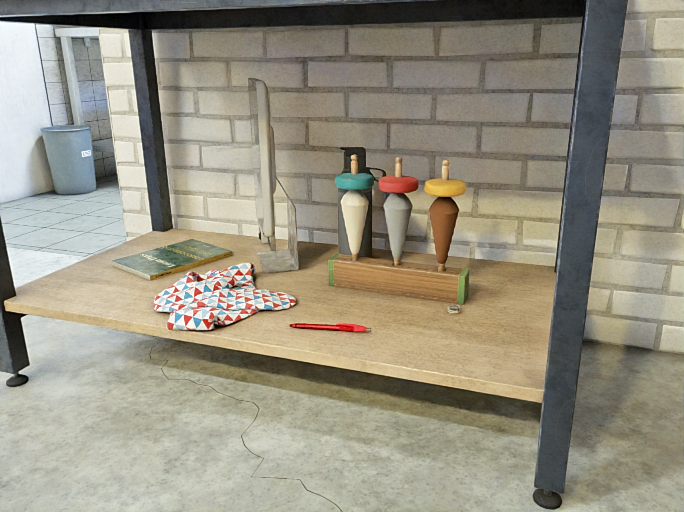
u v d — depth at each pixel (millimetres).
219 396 1127
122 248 1416
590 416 1054
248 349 951
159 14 1374
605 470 918
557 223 1276
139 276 1233
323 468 927
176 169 1568
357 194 1098
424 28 1247
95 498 871
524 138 1243
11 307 1113
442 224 1043
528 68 1202
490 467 926
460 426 1028
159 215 1537
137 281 1206
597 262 1270
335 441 991
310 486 889
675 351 1272
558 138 1221
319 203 1456
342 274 1151
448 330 976
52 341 1355
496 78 1228
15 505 861
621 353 1273
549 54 1184
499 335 957
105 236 2147
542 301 1087
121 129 1588
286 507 848
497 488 881
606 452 959
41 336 1380
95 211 2500
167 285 1183
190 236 1506
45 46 2787
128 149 1599
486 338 947
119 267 1281
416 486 887
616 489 878
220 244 1439
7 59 2616
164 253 1341
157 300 1079
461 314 1036
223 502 859
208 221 1583
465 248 1361
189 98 1490
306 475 912
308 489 883
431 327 987
